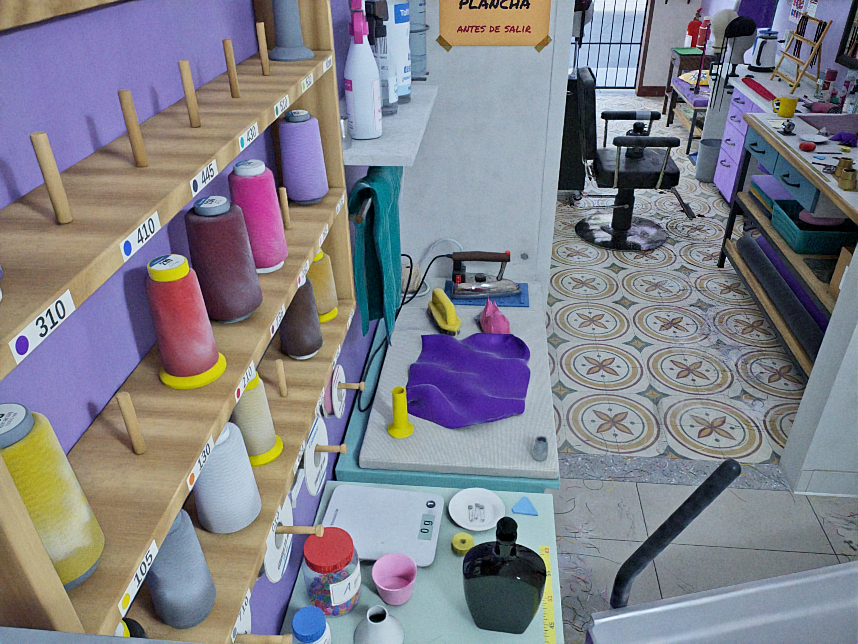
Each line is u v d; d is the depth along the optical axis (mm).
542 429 1469
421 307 1921
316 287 1000
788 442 2497
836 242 2979
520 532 1256
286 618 1111
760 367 3101
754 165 4397
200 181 497
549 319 3484
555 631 1085
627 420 2800
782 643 1215
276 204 737
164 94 650
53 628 354
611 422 2790
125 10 577
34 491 369
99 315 556
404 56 1286
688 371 3083
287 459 779
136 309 614
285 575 1121
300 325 914
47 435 372
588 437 2715
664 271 3913
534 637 1076
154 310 554
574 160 4654
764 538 2275
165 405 564
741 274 3575
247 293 659
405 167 1942
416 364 1644
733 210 3751
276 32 828
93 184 471
